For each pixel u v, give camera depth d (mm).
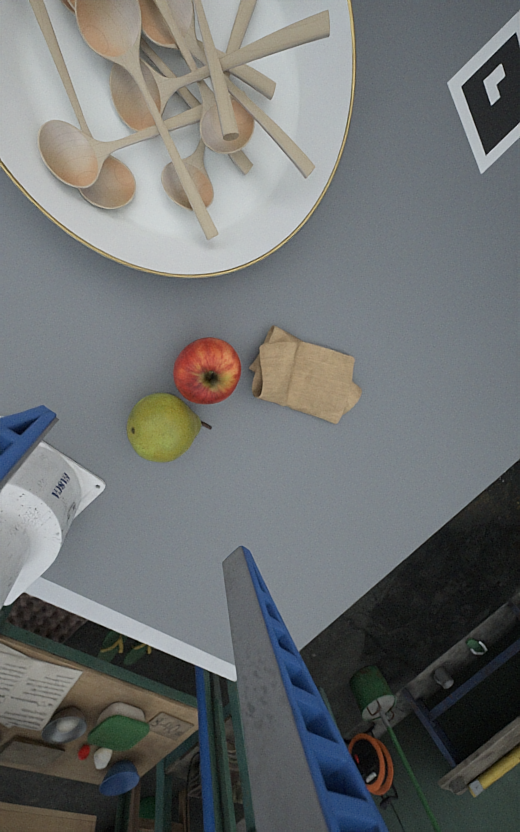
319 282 353
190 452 385
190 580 453
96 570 408
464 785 1797
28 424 72
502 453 528
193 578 453
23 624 1153
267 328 356
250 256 281
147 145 266
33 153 236
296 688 73
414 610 1881
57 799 1651
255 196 299
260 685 74
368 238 350
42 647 899
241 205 298
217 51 246
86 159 248
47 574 393
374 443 452
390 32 291
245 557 106
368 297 374
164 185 267
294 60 269
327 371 376
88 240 246
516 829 1741
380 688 1849
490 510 1735
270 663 76
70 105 246
